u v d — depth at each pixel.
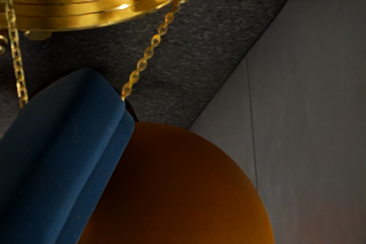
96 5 0.236
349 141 0.296
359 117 0.288
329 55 0.316
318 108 0.328
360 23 0.287
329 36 0.316
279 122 0.377
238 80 0.446
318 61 0.328
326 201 0.318
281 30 0.374
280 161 0.374
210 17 0.384
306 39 0.342
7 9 0.163
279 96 0.377
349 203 0.295
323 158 0.322
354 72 0.292
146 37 0.405
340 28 0.305
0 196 0.093
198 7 0.372
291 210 0.358
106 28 0.390
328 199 0.316
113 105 0.110
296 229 0.351
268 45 0.394
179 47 0.421
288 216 0.362
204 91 0.495
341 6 0.304
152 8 0.226
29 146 0.101
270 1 0.369
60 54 0.421
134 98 0.502
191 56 0.435
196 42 0.415
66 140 0.101
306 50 0.342
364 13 0.283
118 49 0.419
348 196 0.296
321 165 0.324
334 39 0.311
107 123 0.108
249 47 0.425
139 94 0.495
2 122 0.538
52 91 0.113
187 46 0.420
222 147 0.479
